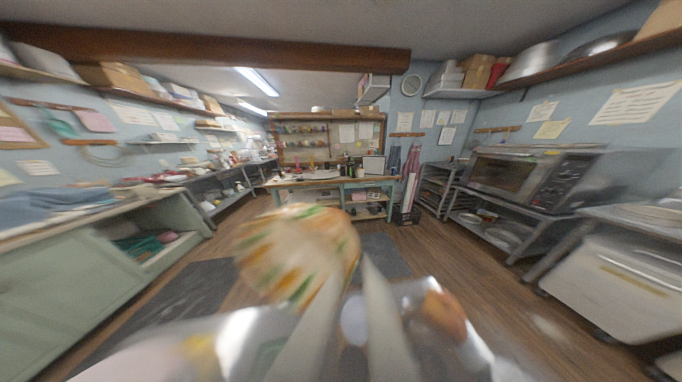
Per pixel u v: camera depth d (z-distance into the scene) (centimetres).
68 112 110.7
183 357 20.4
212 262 127.1
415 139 181.2
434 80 140.8
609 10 92.0
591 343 72.1
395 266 118.2
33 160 95.5
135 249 115.7
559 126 117.3
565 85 112.4
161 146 170.4
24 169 92.5
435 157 203.2
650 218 58.2
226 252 138.8
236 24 95.2
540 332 76.6
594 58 87.0
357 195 156.6
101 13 84.8
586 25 101.1
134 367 18.6
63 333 68.9
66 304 70.7
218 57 111.0
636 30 77.2
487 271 112.1
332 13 88.8
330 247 10.9
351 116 151.5
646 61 83.8
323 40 112.4
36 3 78.0
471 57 129.7
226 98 250.0
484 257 125.2
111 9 82.5
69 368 68.4
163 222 142.7
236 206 239.6
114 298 85.7
